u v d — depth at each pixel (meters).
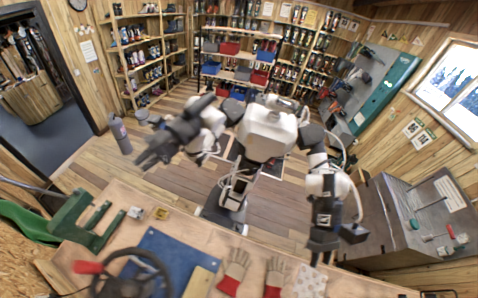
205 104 0.384
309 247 0.340
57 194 0.468
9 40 2.523
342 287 0.476
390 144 1.222
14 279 0.343
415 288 0.518
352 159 1.711
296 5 1.963
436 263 0.451
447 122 0.588
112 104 2.577
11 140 2.720
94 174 2.040
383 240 0.748
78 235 0.550
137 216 0.734
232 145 2.272
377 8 1.360
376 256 0.769
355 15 1.659
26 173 1.539
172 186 1.909
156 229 0.710
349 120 2.050
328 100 2.711
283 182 1.905
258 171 0.922
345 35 2.020
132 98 2.495
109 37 1.903
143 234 0.709
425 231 0.564
